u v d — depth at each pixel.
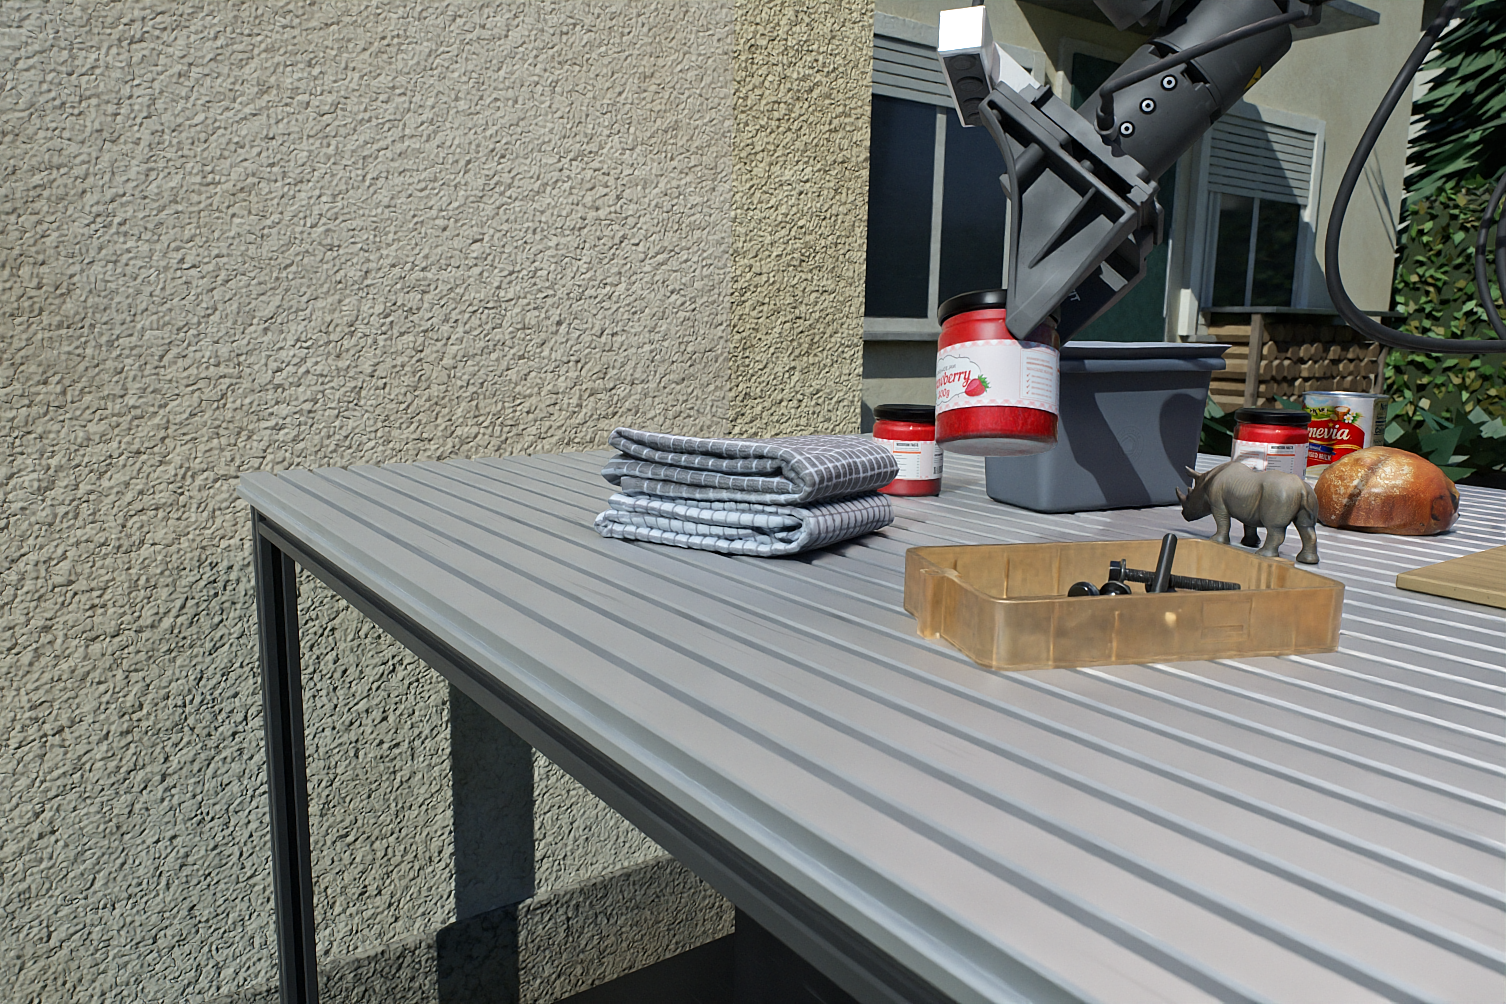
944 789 0.360
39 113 0.968
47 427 1.006
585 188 1.289
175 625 1.095
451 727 1.288
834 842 0.324
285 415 1.128
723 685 0.459
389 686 1.236
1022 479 0.899
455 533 0.767
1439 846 0.326
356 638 1.205
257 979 1.196
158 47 1.014
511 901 1.371
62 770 1.054
